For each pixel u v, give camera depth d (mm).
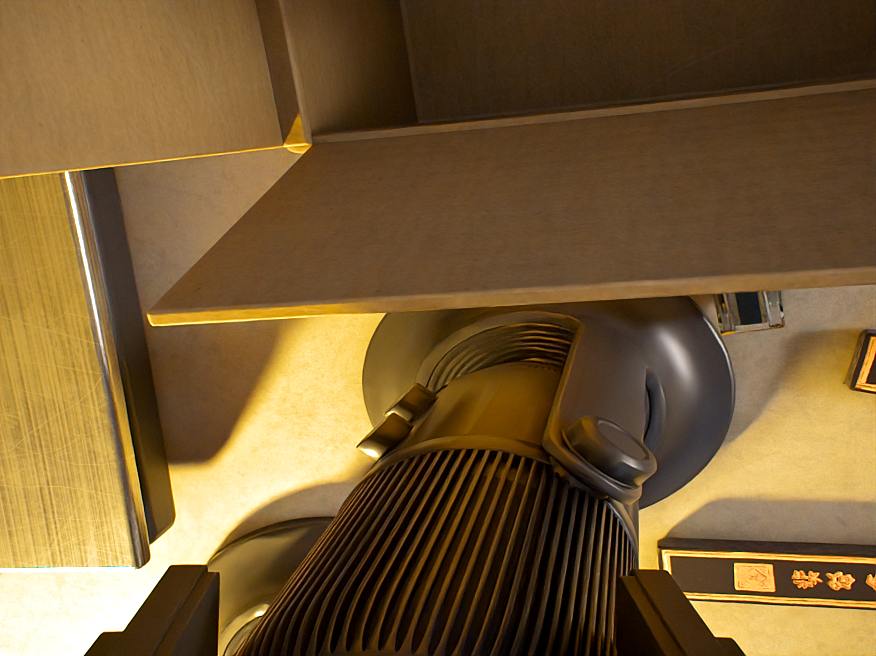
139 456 375
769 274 135
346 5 279
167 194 379
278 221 183
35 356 353
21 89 152
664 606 157
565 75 337
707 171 177
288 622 165
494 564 178
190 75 194
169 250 385
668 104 217
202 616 161
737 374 361
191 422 402
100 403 354
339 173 207
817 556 364
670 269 140
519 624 159
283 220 183
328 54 259
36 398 357
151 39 184
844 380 355
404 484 212
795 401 360
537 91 340
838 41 322
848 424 359
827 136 185
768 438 365
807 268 135
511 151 205
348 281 152
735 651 160
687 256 144
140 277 389
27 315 350
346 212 183
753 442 366
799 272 134
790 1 321
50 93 158
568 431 223
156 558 420
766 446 366
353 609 159
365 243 166
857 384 346
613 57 334
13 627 440
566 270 145
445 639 152
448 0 338
